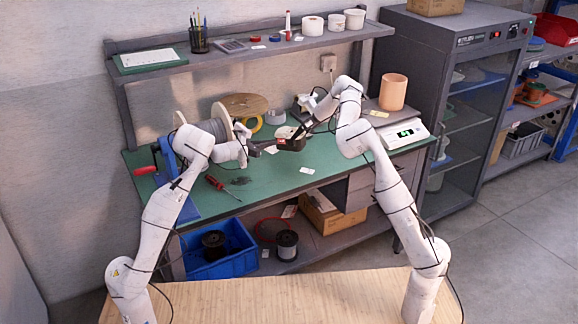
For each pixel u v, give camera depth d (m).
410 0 2.120
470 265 2.411
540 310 2.148
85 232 2.040
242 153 1.516
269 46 1.803
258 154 1.571
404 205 1.155
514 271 2.373
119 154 1.930
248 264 2.087
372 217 2.479
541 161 3.350
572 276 2.340
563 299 2.206
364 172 1.917
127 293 1.097
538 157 3.230
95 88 1.730
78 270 2.128
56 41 1.571
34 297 1.918
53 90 1.651
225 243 2.274
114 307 1.392
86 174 1.896
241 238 2.220
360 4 2.185
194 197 1.631
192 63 1.622
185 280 1.674
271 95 2.202
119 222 2.112
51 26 1.538
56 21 1.538
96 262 2.160
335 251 2.270
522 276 2.341
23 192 1.788
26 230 1.880
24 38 1.513
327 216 2.277
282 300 1.424
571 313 2.131
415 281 1.250
